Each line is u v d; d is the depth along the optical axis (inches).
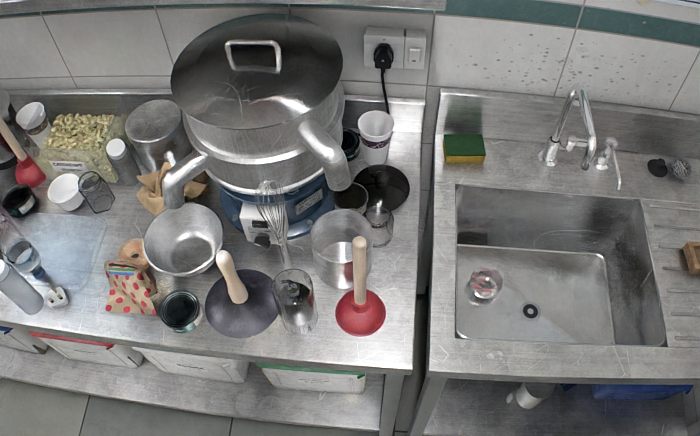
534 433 62.39
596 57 44.73
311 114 36.99
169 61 49.86
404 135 54.00
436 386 46.61
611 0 39.75
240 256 46.98
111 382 66.32
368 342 42.73
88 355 64.77
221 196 49.74
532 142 53.43
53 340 61.13
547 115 50.15
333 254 46.81
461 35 44.77
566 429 62.44
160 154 49.09
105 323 43.66
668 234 47.48
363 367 41.99
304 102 35.97
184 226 47.61
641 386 58.98
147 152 48.72
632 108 48.53
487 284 56.33
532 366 41.33
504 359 41.72
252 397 65.51
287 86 36.25
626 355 41.46
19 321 43.66
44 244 47.86
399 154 52.71
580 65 45.73
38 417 71.84
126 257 46.01
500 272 57.17
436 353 42.14
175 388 66.05
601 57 44.64
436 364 41.66
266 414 64.37
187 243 47.58
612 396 62.30
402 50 45.07
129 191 50.92
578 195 50.10
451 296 44.71
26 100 54.13
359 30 45.43
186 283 45.64
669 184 50.58
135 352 65.57
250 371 67.29
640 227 48.95
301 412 64.50
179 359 60.51
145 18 45.66
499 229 56.08
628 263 51.18
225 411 64.55
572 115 49.73
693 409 63.94
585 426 62.50
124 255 46.09
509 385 65.74
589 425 62.54
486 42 45.07
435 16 43.46
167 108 49.32
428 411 53.76
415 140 53.63
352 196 48.02
